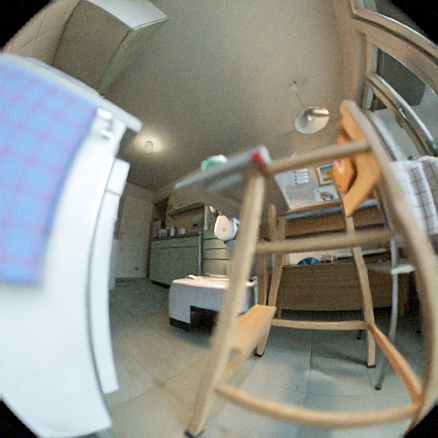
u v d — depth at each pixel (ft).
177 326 2.595
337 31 1.354
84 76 1.189
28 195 0.311
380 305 2.107
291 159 0.868
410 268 0.772
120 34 0.789
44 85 0.252
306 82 3.441
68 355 0.389
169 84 3.793
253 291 2.470
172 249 7.063
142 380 1.120
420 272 0.313
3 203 0.213
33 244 0.322
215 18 1.737
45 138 0.349
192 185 1.301
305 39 1.987
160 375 1.284
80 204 0.652
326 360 1.345
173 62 3.008
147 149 6.493
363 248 3.551
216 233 3.255
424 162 0.692
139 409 0.681
